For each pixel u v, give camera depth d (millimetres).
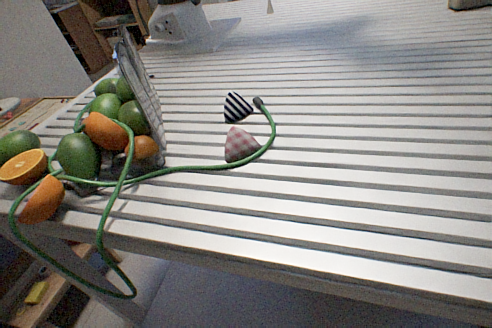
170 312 889
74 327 1135
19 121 966
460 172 331
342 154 385
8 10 1190
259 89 567
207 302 893
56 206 373
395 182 334
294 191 350
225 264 310
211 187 384
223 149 439
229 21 929
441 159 349
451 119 401
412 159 357
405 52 579
